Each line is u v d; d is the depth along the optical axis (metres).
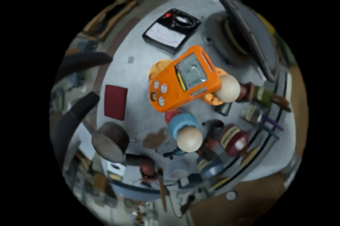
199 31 0.133
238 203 0.162
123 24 0.401
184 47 0.153
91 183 0.891
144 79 0.170
